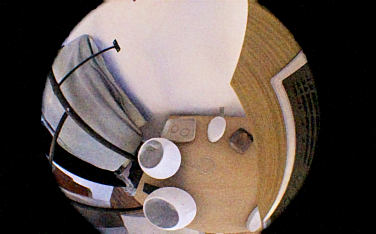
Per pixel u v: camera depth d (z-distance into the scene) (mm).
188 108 347
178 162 181
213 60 165
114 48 170
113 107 271
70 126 110
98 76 174
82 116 167
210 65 180
